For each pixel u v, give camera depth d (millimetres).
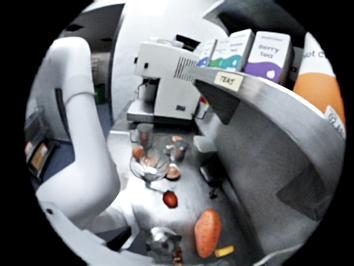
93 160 67
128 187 301
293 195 71
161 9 343
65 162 670
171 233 162
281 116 53
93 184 61
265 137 268
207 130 635
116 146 429
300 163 132
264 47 83
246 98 89
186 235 214
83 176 56
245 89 89
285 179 170
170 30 553
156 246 118
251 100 83
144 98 778
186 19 481
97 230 62
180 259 124
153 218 241
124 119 631
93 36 998
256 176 283
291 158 166
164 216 259
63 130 710
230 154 433
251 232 190
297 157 146
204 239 169
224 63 181
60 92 446
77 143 56
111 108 912
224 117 420
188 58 446
